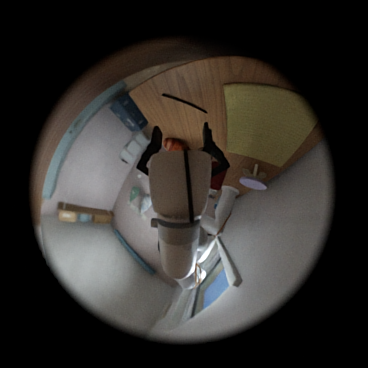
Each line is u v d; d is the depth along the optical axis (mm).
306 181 61
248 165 222
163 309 356
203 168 108
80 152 673
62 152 307
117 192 1621
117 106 655
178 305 296
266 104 53
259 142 125
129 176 1688
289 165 109
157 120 219
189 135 240
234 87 59
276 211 143
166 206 113
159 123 231
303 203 62
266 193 221
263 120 80
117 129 1071
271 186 199
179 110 159
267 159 144
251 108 76
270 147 114
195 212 110
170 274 105
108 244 965
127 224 1335
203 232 199
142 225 1232
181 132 241
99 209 1259
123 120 967
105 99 433
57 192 448
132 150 1520
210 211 1006
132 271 780
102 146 980
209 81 70
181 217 109
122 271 682
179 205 110
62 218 464
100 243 855
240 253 217
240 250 229
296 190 88
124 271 701
